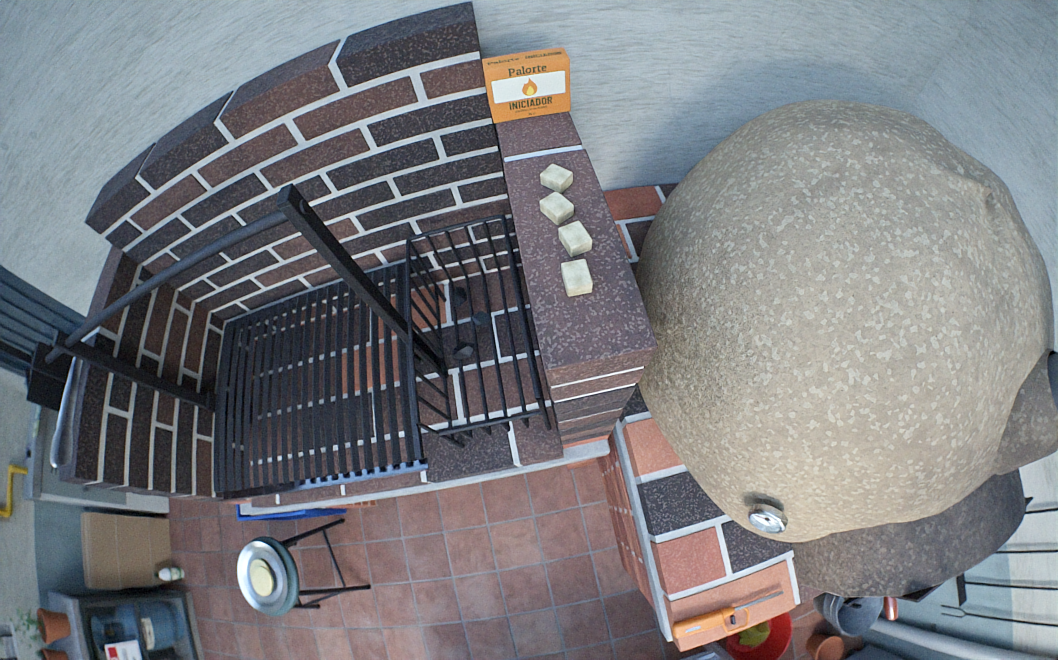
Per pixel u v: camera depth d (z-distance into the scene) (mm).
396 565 1480
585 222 412
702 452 612
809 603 1381
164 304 600
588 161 447
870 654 1121
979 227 294
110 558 960
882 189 349
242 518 1217
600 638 1380
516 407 893
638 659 1343
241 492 682
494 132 597
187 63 314
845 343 380
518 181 436
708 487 669
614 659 1347
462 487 1596
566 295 381
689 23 532
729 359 493
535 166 445
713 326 511
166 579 1244
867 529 468
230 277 694
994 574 641
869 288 354
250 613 1351
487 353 934
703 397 552
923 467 352
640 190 952
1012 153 447
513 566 1487
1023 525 561
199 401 673
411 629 1385
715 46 584
